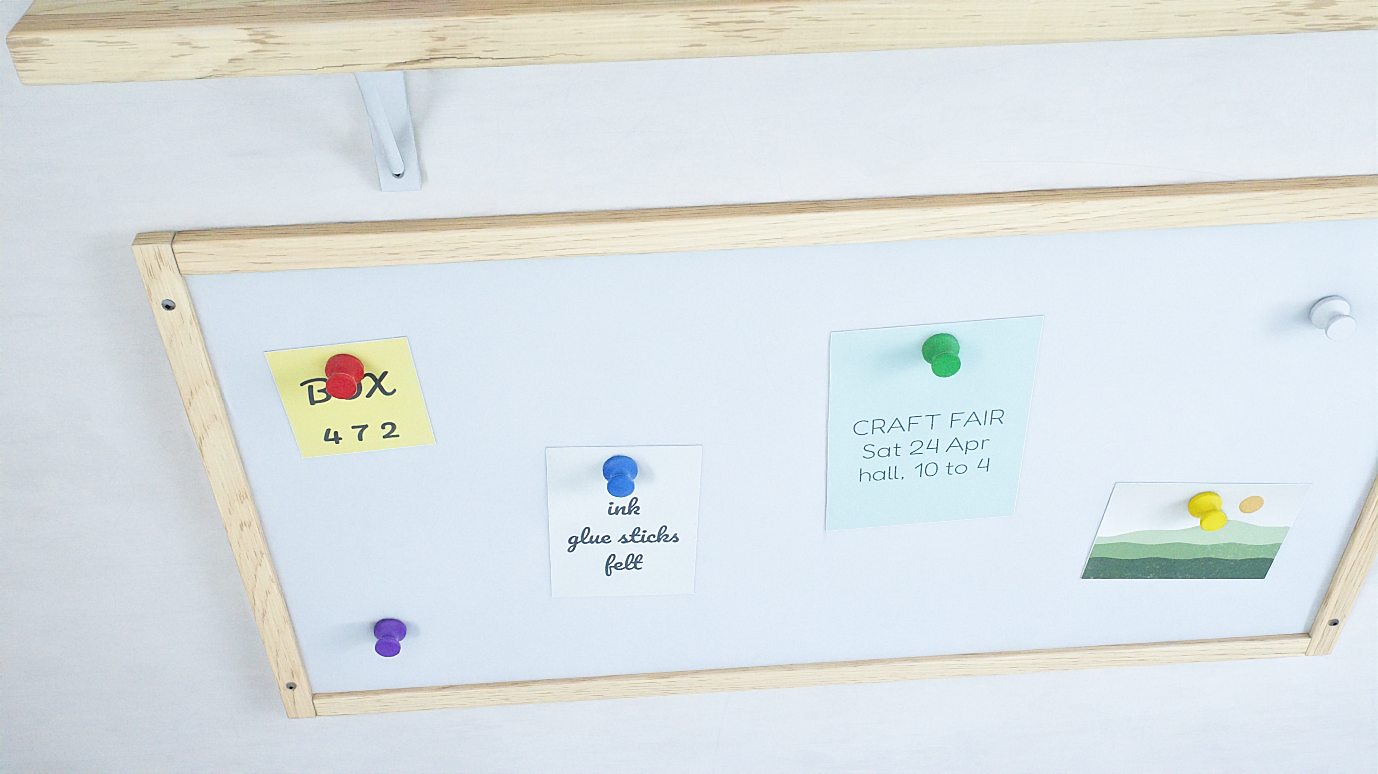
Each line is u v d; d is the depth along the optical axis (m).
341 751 1.037
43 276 0.745
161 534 0.877
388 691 0.975
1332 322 0.790
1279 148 0.745
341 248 0.728
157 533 0.876
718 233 0.738
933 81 0.705
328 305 0.758
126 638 0.939
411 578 0.905
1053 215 0.745
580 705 1.020
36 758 1.017
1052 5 0.470
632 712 1.029
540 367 0.797
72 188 0.712
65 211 0.720
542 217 0.735
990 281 0.778
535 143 0.713
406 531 0.876
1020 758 1.102
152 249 0.720
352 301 0.758
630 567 0.910
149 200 0.719
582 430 0.830
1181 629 0.993
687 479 0.862
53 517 0.861
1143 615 0.980
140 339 0.777
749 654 0.979
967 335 0.801
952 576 0.939
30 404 0.802
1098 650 0.995
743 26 0.467
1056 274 0.778
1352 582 0.962
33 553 0.880
